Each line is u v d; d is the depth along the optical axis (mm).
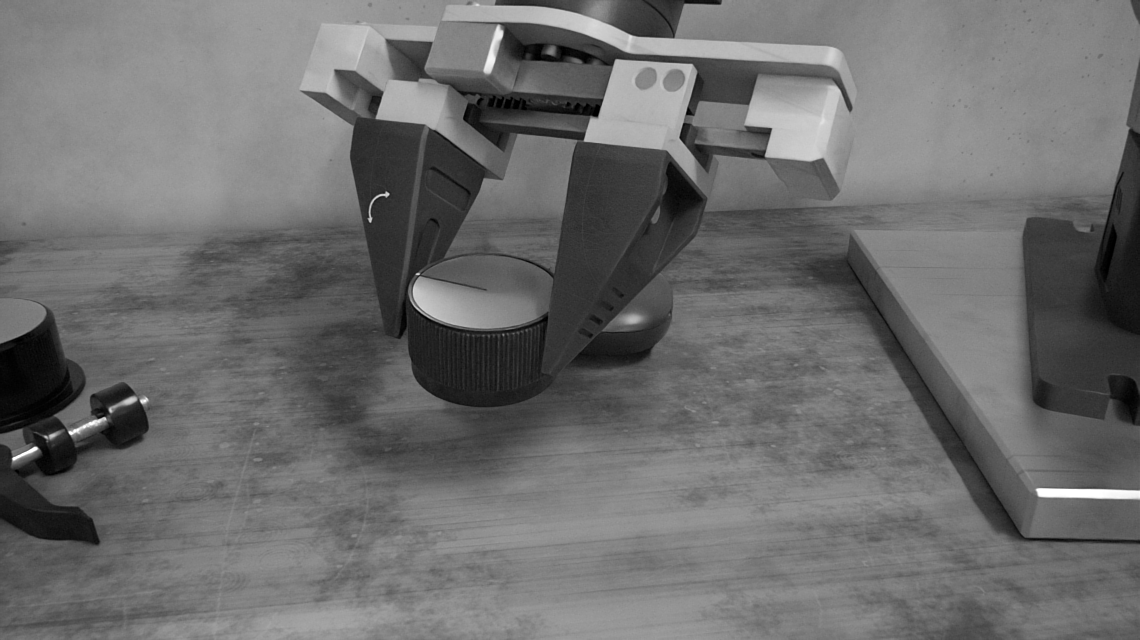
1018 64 539
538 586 252
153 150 488
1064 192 577
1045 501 264
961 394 316
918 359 359
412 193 273
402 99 283
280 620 240
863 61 525
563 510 283
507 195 526
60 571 256
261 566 259
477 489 292
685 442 317
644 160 240
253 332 392
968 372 327
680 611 244
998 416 300
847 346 384
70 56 464
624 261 246
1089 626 240
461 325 252
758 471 302
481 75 267
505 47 270
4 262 461
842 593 250
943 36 526
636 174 241
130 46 466
